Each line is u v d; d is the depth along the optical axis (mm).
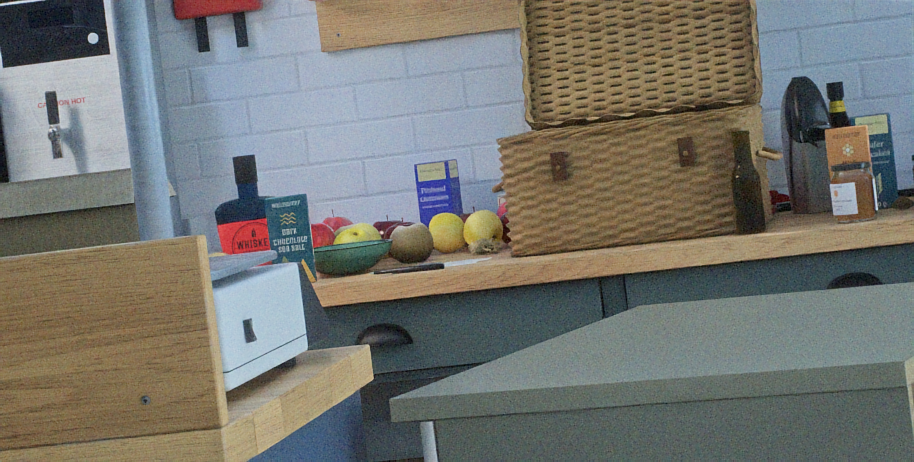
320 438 2717
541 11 5086
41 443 2328
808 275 4538
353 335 4675
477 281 4601
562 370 2874
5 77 5208
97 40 5168
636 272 4556
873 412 2605
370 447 5470
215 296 2471
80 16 5172
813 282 4538
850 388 2610
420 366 4660
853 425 2614
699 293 4571
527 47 5075
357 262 4771
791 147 4956
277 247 4706
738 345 2908
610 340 3133
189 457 2307
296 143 5444
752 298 3450
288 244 4705
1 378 2329
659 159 4649
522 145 4690
